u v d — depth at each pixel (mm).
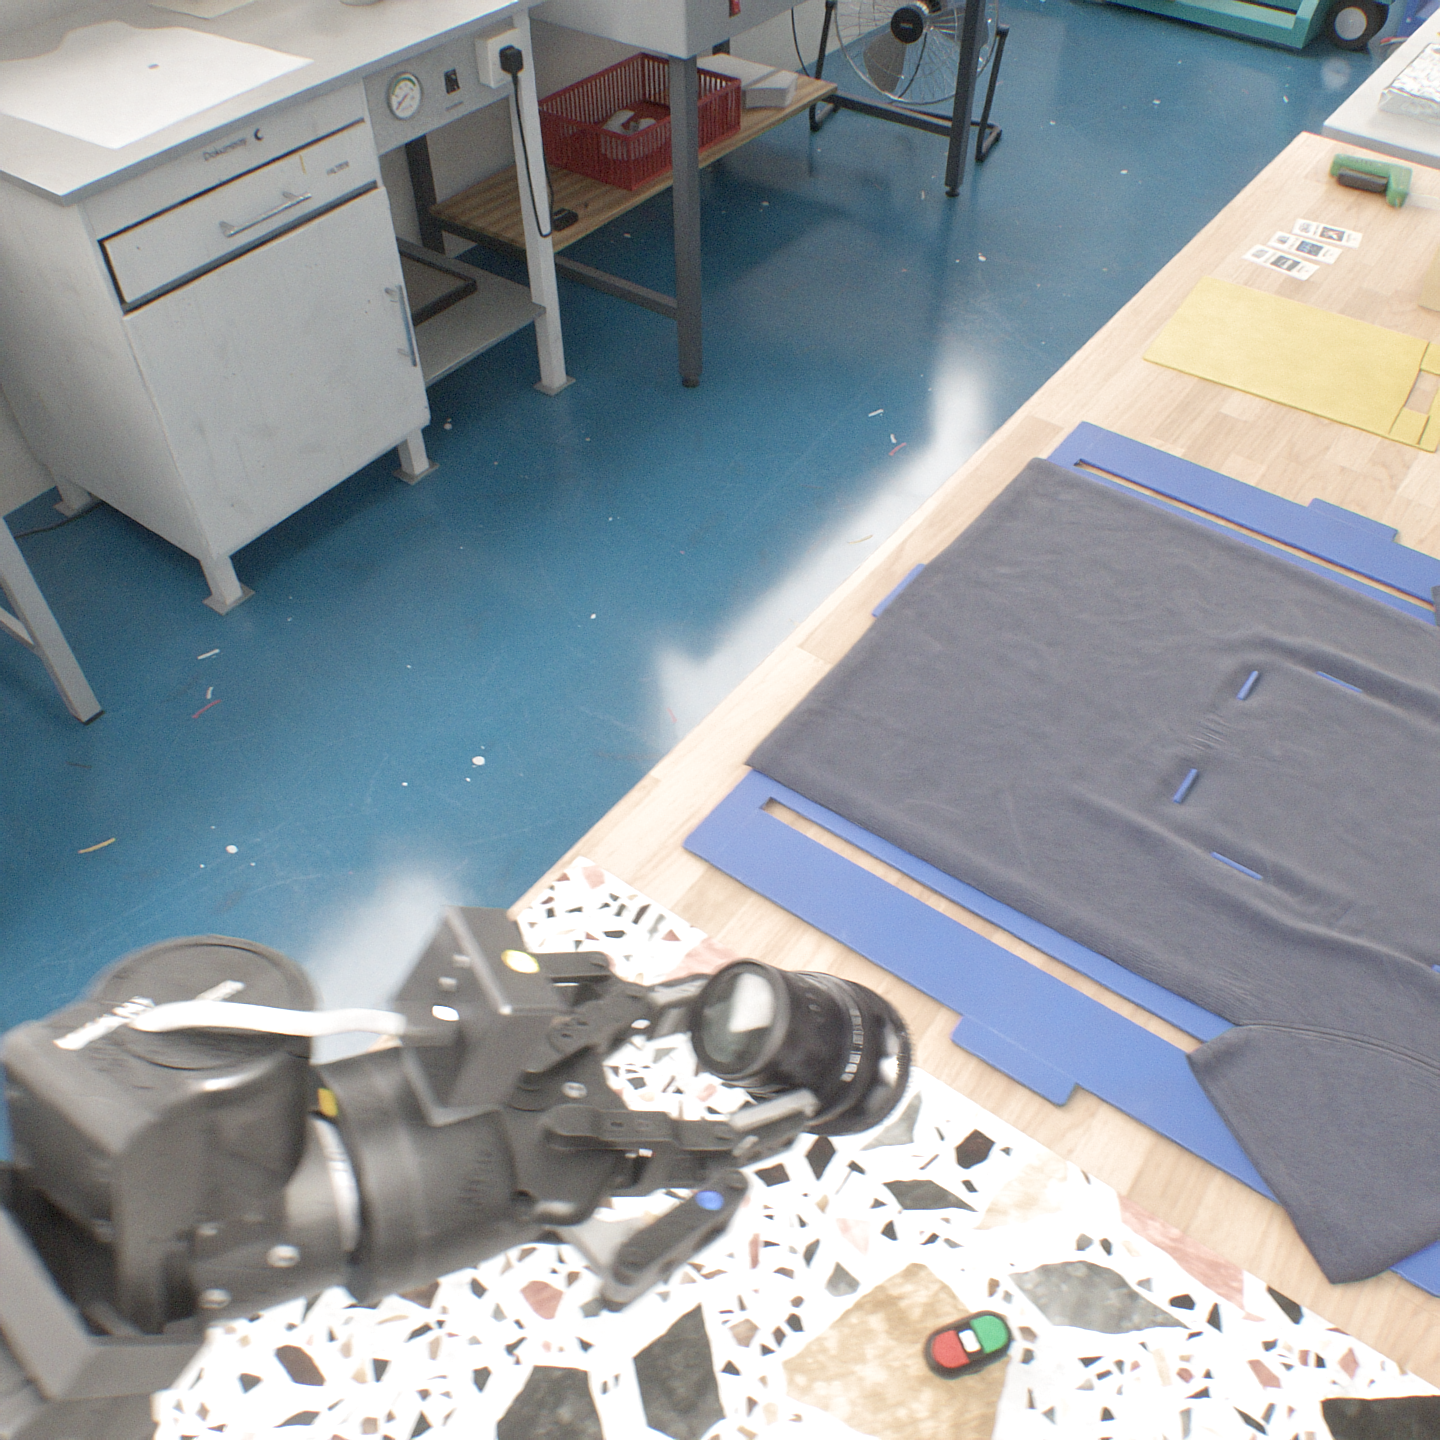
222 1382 737
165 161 1820
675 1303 770
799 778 1036
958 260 3303
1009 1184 819
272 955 349
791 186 3598
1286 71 4233
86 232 1822
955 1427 721
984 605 1177
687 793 1043
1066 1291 773
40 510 2619
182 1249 340
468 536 2547
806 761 1050
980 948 934
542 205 2582
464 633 2357
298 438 2319
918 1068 876
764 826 1011
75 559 2511
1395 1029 879
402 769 2136
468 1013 351
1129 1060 871
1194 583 1197
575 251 3343
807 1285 777
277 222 2069
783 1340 755
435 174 3146
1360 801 1018
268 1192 337
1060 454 1343
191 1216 321
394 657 2316
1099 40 4404
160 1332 331
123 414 2134
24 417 2441
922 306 3144
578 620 2379
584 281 2898
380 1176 364
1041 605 1176
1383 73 2160
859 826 1010
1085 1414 725
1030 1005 901
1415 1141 823
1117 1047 878
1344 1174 809
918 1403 730
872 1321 762
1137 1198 813
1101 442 1357
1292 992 901
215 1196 324
